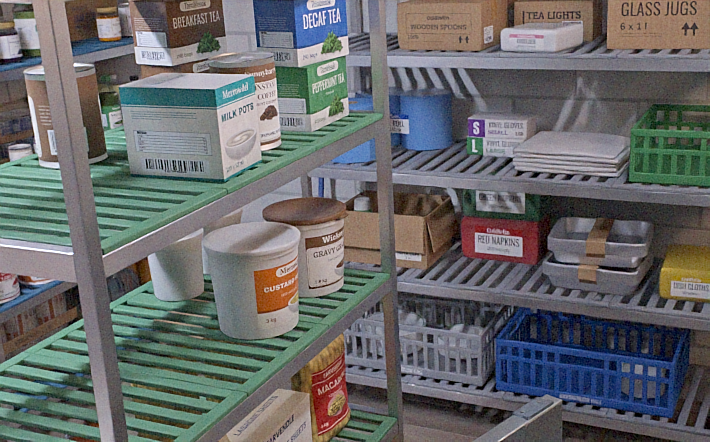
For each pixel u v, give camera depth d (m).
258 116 1.960
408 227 3.527
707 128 3.369
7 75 3.339
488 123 3.445
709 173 3.085
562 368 3.626
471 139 3.493
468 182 3.254
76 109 1.370
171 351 2.051
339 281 2.324
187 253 2.282
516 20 3.283
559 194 3.130
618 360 3.273
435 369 3.598
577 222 3.460
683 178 2.990
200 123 1.749
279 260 2.037
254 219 4.315
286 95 2.131
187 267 2.292
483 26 3.139
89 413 1.814
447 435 3.540
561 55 2.990
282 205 2.348
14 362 2.043
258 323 2.065
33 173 1.906
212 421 1.759
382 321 3.638
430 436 3.539
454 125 3.766
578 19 3.205
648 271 3.436
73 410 1.829
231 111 1.776
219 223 2.417
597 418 3.319
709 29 2.905
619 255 3.192
